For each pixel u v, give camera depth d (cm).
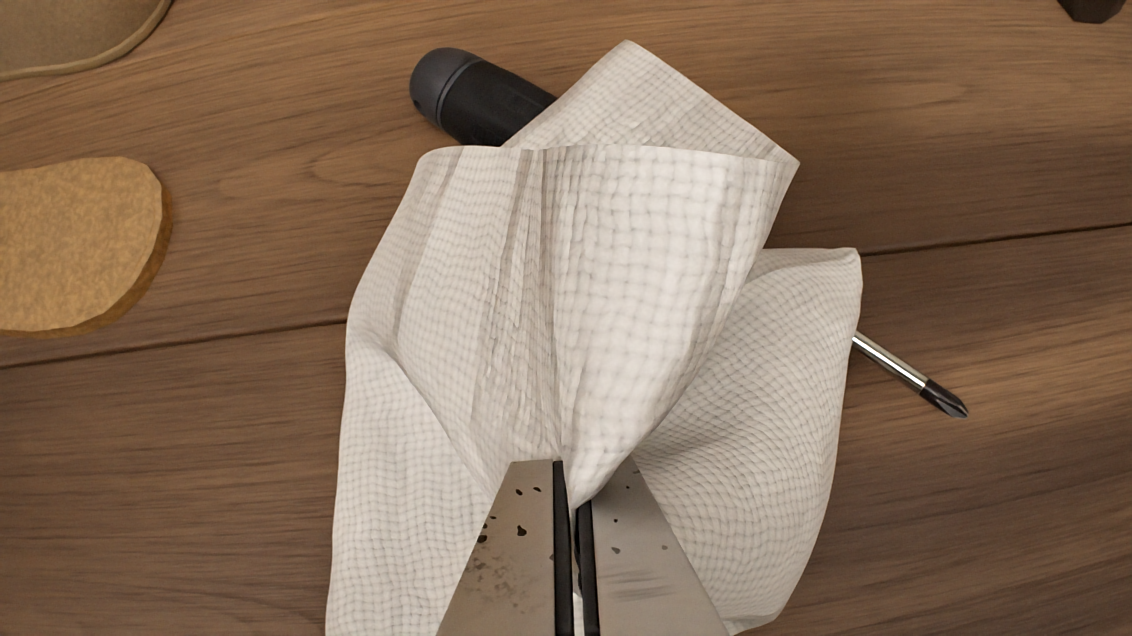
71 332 25.0
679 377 10.7
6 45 29.0
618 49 20.9
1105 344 22.5
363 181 26.8
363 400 21.8
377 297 19.7
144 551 22.2
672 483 13.8
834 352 18.7
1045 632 19.3
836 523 21.2
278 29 30.3
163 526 22.5
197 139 28.3
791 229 24.9
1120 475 20.8
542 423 12.9
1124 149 25.3
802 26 28.3
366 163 27.1
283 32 30.1
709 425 16.6
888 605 20.2
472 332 15.7
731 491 14.2
